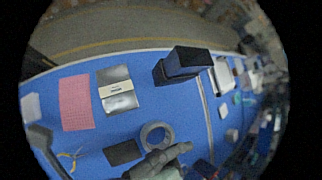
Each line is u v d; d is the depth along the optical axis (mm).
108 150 226
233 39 2736
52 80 203
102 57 273
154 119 294
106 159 224
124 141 253
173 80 246
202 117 356
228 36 2576
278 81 399
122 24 1293
